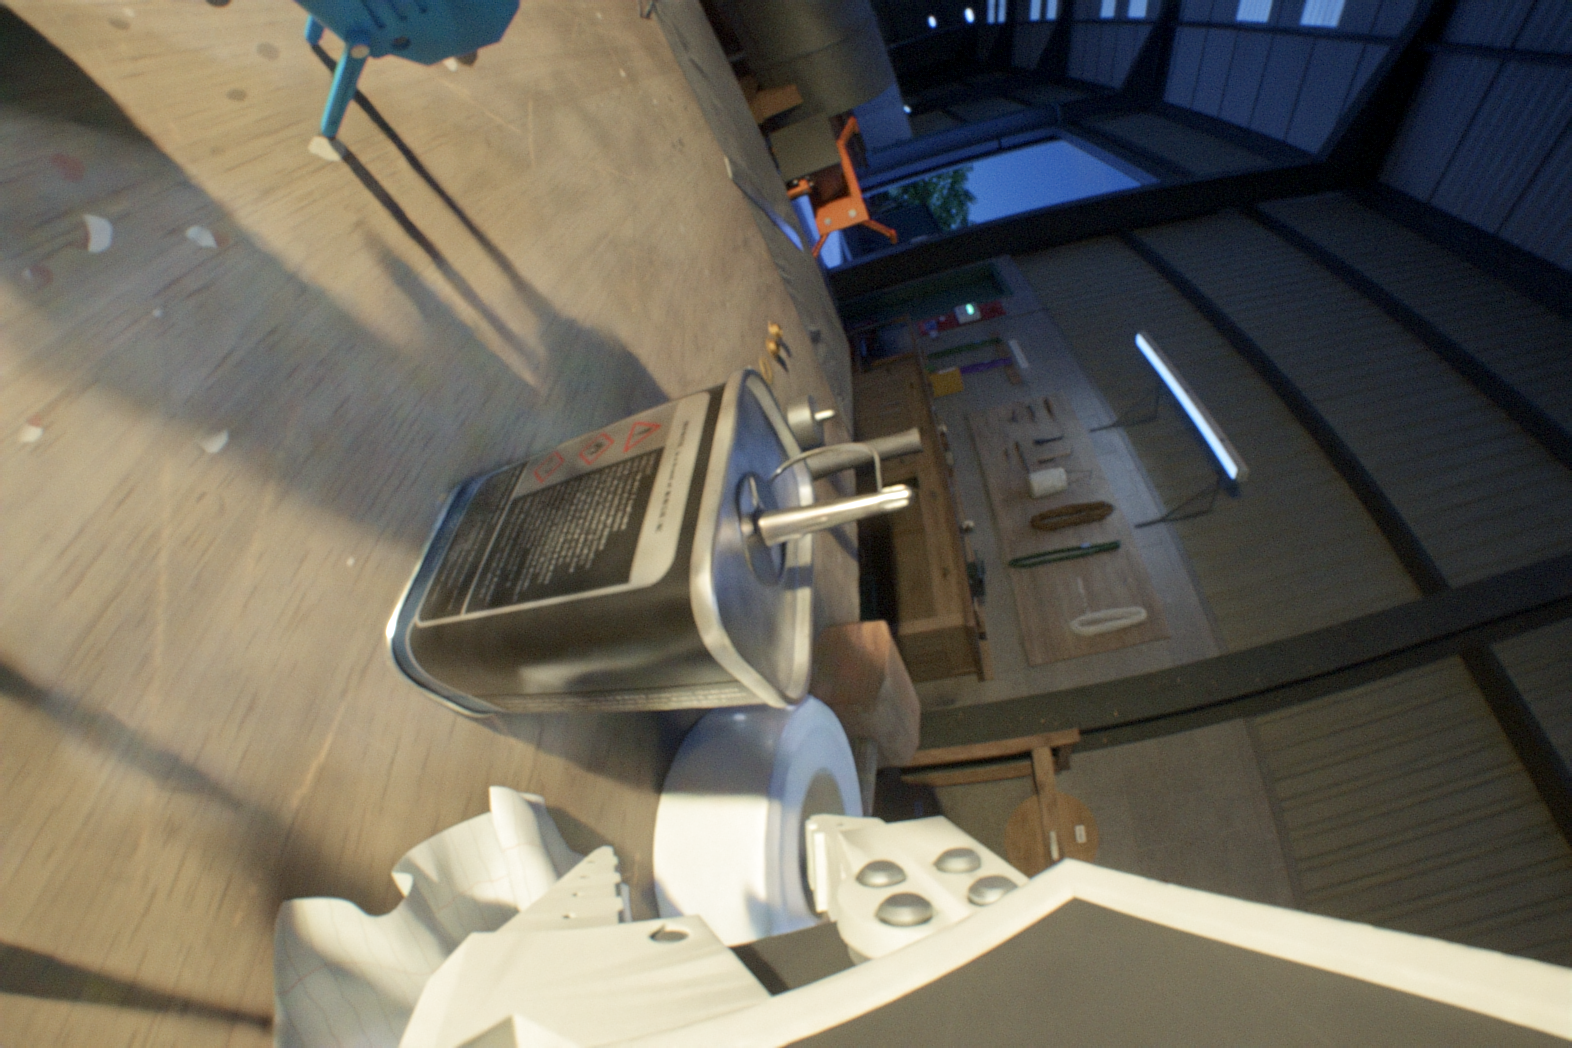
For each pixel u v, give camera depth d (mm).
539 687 111
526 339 197
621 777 197
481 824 130
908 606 3451
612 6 317
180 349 77
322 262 114
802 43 1574
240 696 81
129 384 66
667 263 335
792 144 1249
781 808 206
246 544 89
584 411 227
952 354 4965
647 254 310
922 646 2738
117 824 51
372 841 100
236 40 80
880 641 417
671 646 89
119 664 59
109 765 53
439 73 156
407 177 143
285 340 103
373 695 113
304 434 107
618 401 253
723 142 526
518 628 100
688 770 222
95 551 58
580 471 122
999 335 4785
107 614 59
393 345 137
